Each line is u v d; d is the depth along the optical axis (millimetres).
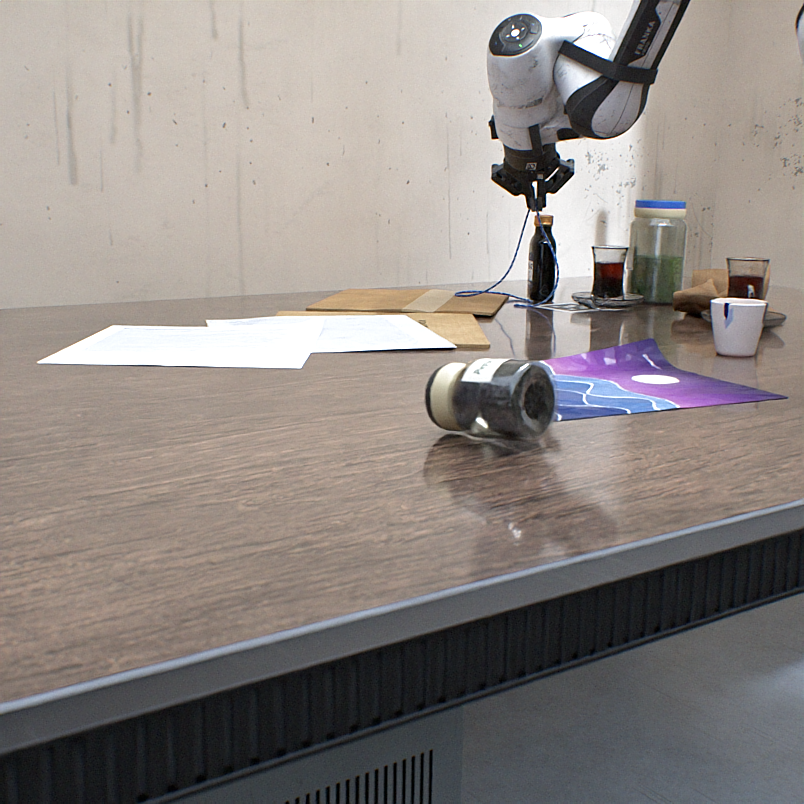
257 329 1407
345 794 954
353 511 677
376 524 653
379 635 504
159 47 1716
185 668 468
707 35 2404
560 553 608
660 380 1124
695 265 2517
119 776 432
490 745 1450
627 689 1614
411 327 1451
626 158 2332
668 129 2388
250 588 550
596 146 2277
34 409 946
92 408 954
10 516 657
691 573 622
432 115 2030
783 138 2353
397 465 785
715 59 2432
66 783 419
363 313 1587
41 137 1639
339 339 1336
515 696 1586
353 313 1585
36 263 1667
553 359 1177
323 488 725
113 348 1267
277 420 920
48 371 1122
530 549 614
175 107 1748
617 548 623
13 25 1589
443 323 1495
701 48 2401
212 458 796
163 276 1787
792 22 2308
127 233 1740
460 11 2025
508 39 1412
